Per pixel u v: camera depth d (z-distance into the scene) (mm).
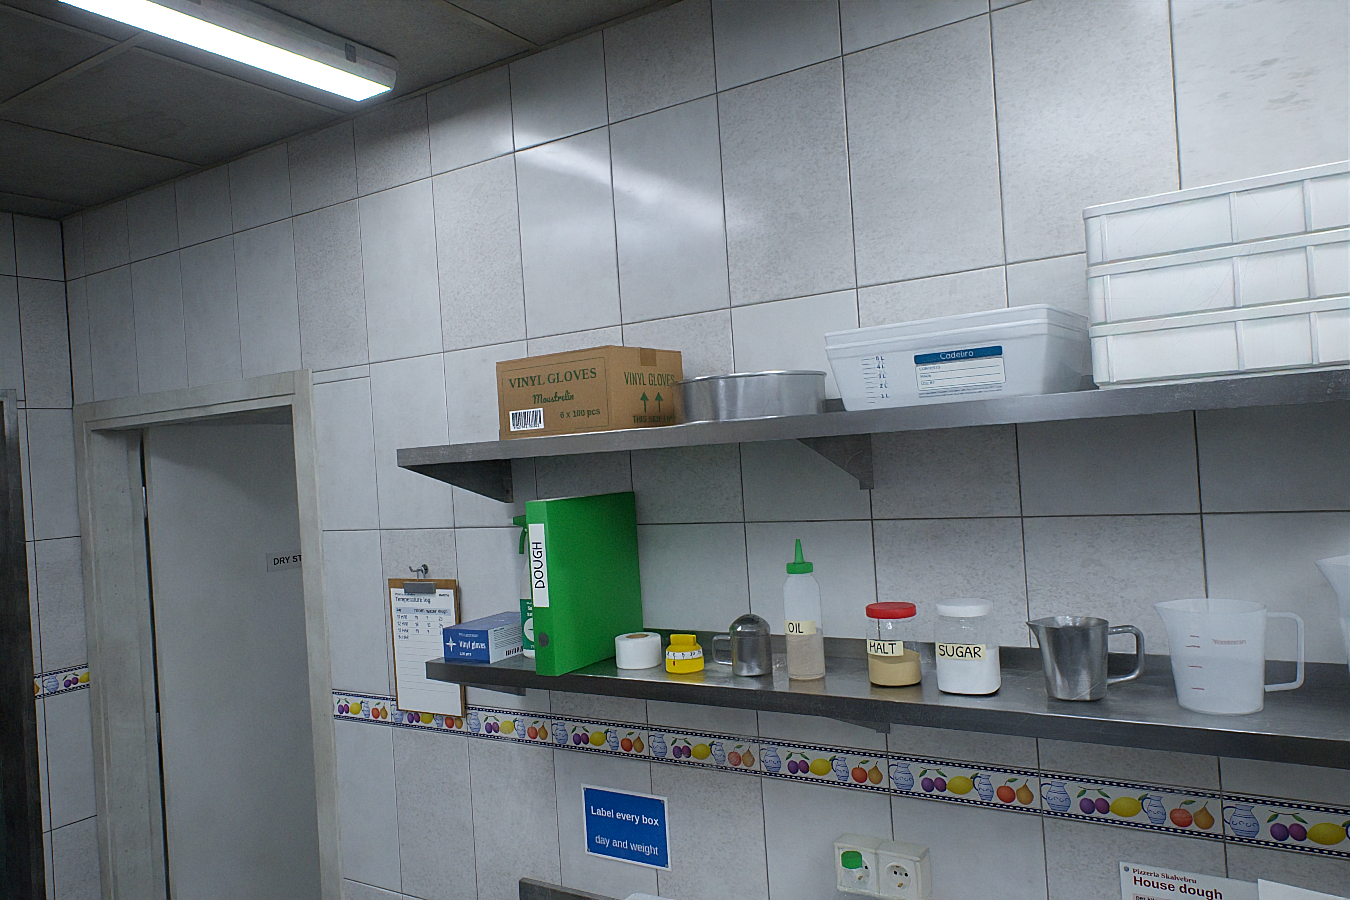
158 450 3278
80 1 1787
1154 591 1504
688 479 1947
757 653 1672
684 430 1592
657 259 1969
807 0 1778
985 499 1635
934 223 1666
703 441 1573
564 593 1799
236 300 2718
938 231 1663
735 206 1870
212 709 3382
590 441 1696
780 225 1820
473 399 2252
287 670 3620
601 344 2051
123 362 3032
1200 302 1187
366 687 2482
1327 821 1396
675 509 1965
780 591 1846
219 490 3443
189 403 2831
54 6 1800
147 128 2428
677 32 1926
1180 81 1463
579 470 2093
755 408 1557
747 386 1557
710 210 1900
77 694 3159
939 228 1662
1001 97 1601
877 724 1689
